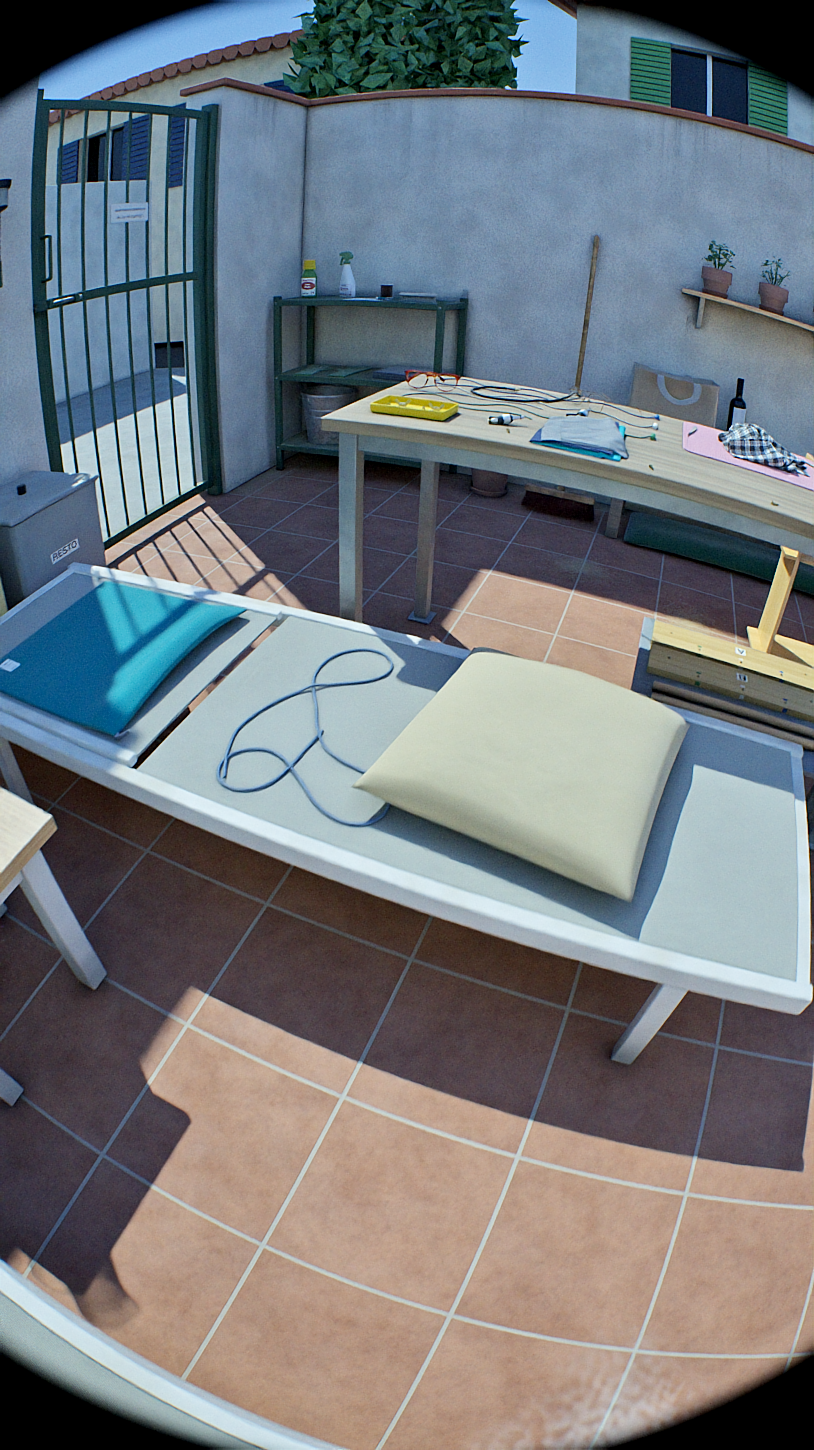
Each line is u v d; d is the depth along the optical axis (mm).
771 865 972
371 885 961
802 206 1743
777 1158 847
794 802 1084
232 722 1196
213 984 1129
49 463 1905
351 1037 1070
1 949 1121
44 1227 713
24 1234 691
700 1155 877
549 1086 1002
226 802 1047
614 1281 715
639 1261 738
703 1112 941
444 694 1117
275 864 1354
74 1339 395
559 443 1133
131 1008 1070
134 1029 1038
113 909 1233
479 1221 815
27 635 1395
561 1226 802
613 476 1108
